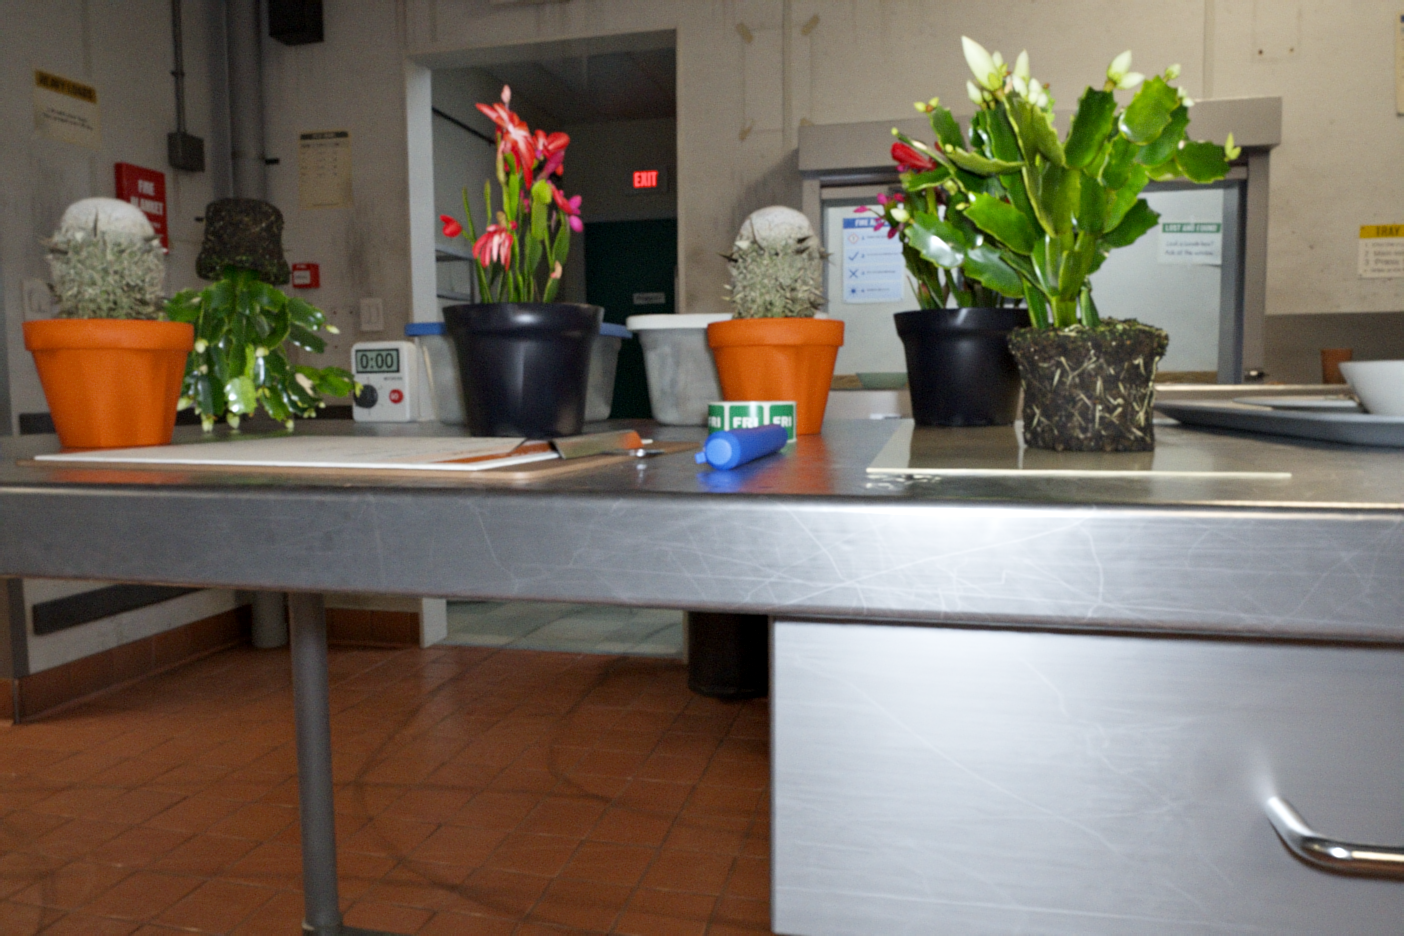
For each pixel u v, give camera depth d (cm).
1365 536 30.7
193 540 41.1
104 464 49.8
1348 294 276.3
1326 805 35.7
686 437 73.9
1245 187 279.6
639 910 175.8
